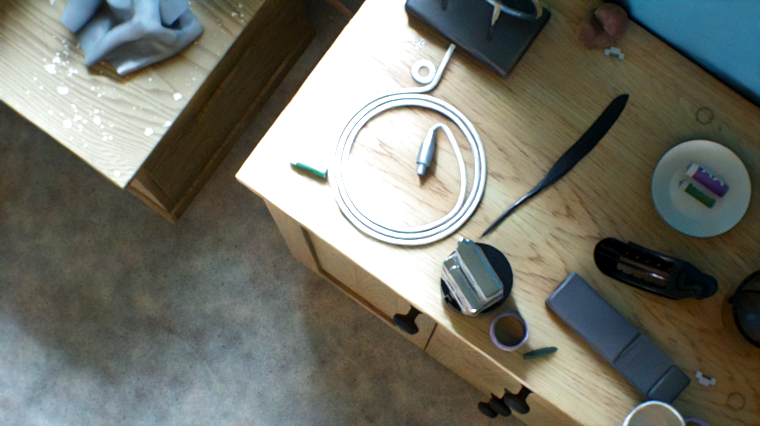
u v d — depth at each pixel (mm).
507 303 1506
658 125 1536
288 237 1962
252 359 2292
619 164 1529
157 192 2093
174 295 2307
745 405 1491
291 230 1827
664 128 1536
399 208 1521
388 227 1513
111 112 1883
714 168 1521
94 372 2287
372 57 1546
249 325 2300
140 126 1880
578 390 1492
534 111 1538
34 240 2320
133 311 2303
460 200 1516
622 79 1544
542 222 1519
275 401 2282
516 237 1517
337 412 2280
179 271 2313
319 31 2376
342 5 2336
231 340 2296
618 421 1488
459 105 1539
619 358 1476
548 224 1519
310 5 2383
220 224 2325
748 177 1503
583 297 1486
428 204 1522
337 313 2304
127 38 1838
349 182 1525
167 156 2015
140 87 1888
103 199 2331
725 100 1541
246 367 2290
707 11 1414
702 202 1508
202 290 2309
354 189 1524
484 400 2284
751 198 1525
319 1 2384
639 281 1481
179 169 2124
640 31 1552
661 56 1548
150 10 1827
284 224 1815
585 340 1494
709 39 1474
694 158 1519
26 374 2286
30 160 2340
